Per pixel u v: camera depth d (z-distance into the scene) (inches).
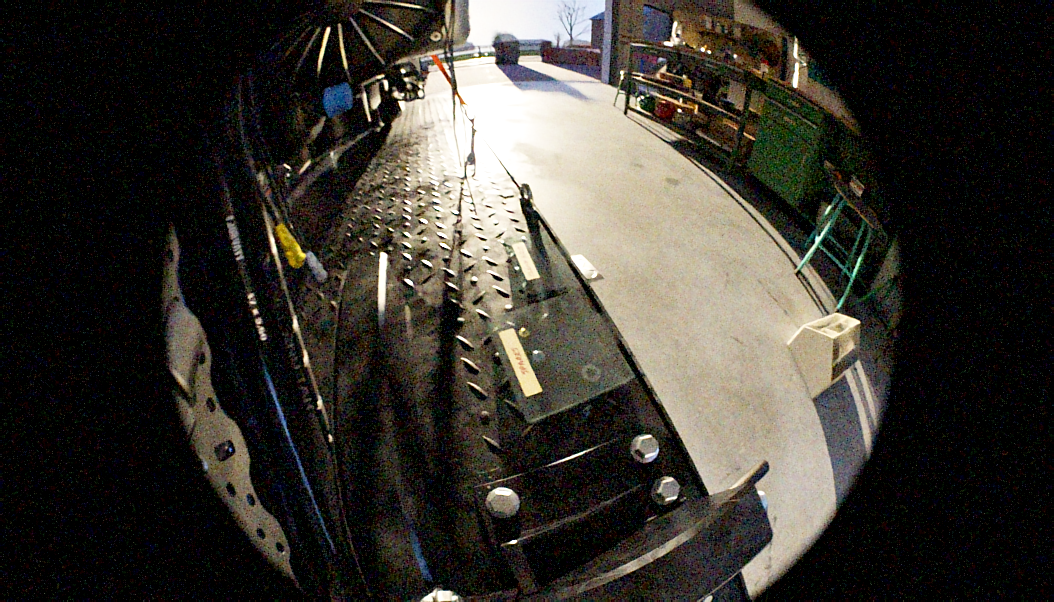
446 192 22.33
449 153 28.54
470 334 13.48
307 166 33.39
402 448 7.37
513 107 101.23
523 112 94.49
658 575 3.78
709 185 57.86
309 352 12.49
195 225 3.06
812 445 19.36
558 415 10.96
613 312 33.35
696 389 26.55
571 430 10.54
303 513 4.40
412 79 129.56
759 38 37.20
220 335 4.19
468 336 13.41
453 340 13.26
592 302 14.71
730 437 22.63
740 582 4.75
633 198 50.73
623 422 10.66
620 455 9.53
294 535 3.75
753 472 8.96
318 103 7.31
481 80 180.23
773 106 40.98
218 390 3.98
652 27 155.35
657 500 8.18
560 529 5.93
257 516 2.12
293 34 4.33
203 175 2.71
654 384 27.28
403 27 7.08
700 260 39.63
